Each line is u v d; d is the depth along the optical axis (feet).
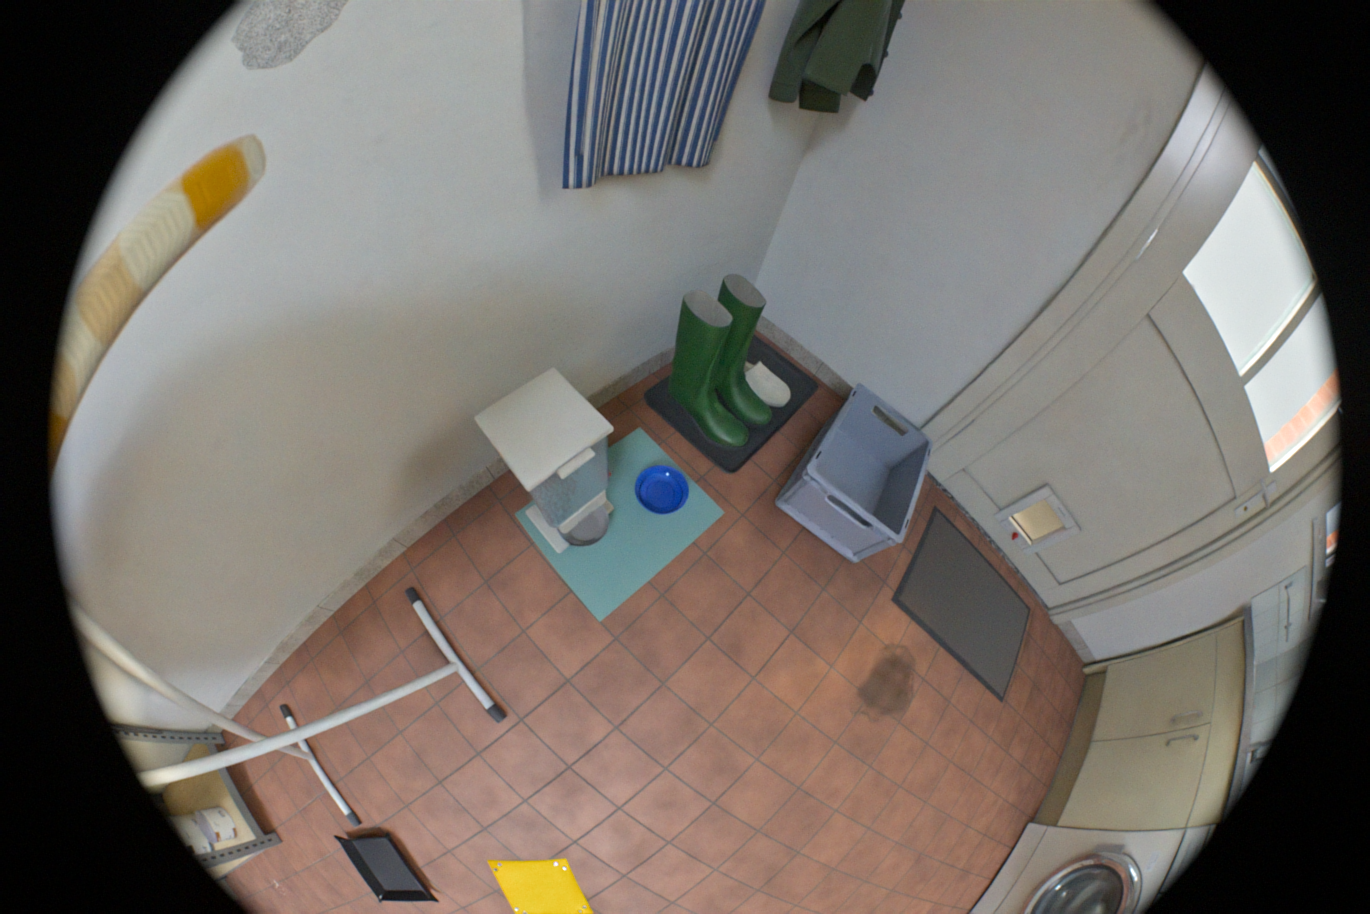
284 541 1.227
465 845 1.220
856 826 1.763
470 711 1.868
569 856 1.402
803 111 2.044
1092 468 2.140
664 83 1.133
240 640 0.959
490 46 0.615
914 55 1.269
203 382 0.495
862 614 2.813
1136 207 0.780
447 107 0.731
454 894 0.863
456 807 1.400
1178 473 1.284
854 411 3.470
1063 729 2.202
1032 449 2.636
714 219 2.546
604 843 1.528
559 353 2.442
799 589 2.848
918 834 1.666
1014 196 1.574
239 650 0.947
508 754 1.772
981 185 1.718
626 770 1.899
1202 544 1.045
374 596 2.063
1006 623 2.931
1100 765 1.241
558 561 2.597
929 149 1.812
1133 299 1.205
